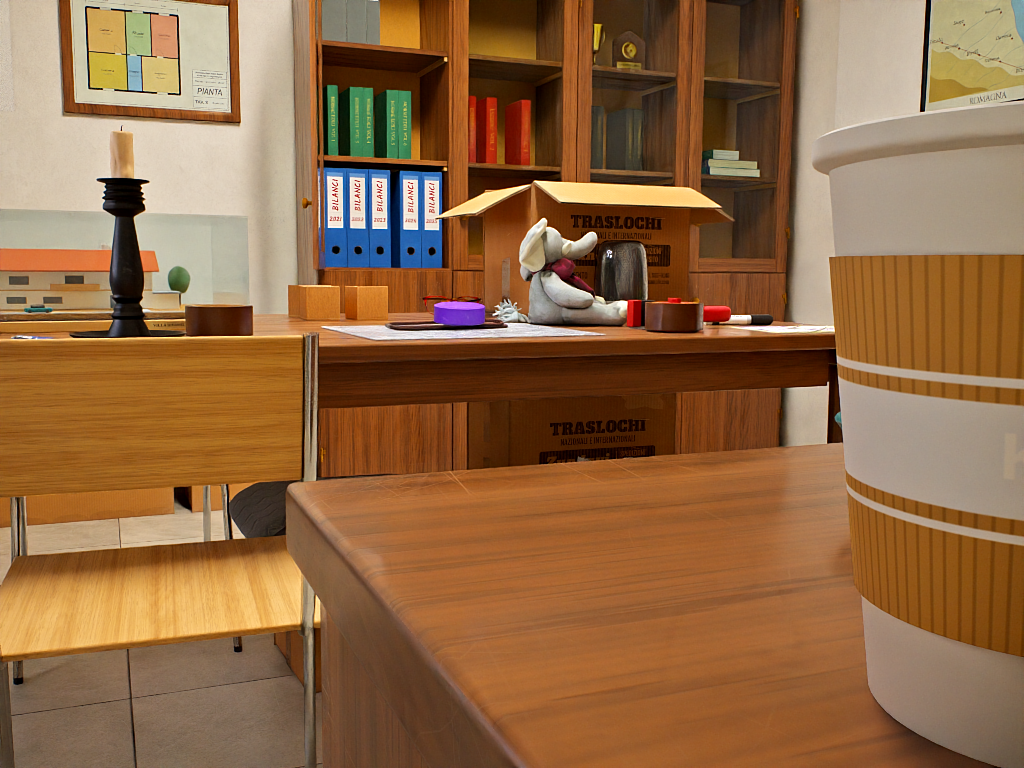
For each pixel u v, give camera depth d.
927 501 0.125
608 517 0.251
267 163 3.788
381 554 0.217
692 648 0.165
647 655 0.162
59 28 3.471
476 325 1.761
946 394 0.120
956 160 0.115
